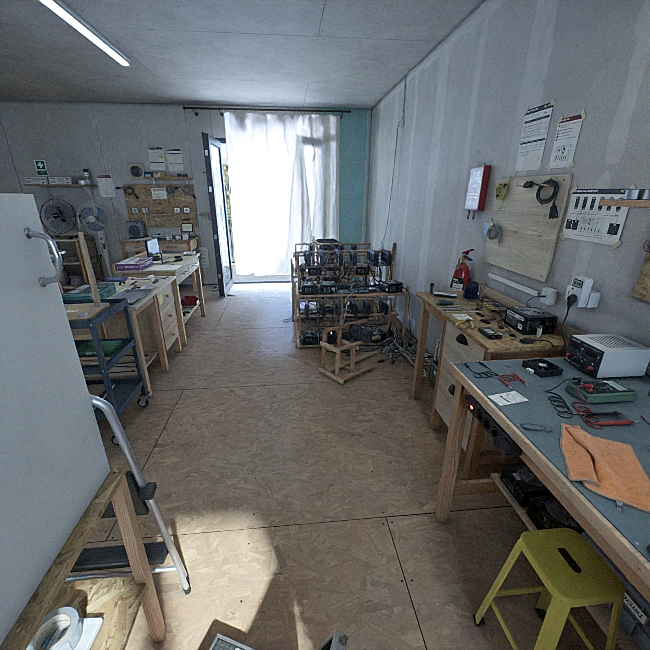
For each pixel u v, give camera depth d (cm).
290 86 395.2
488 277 224.4
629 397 109.2
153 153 493.6
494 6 208.4
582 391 109.7
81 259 493.7
